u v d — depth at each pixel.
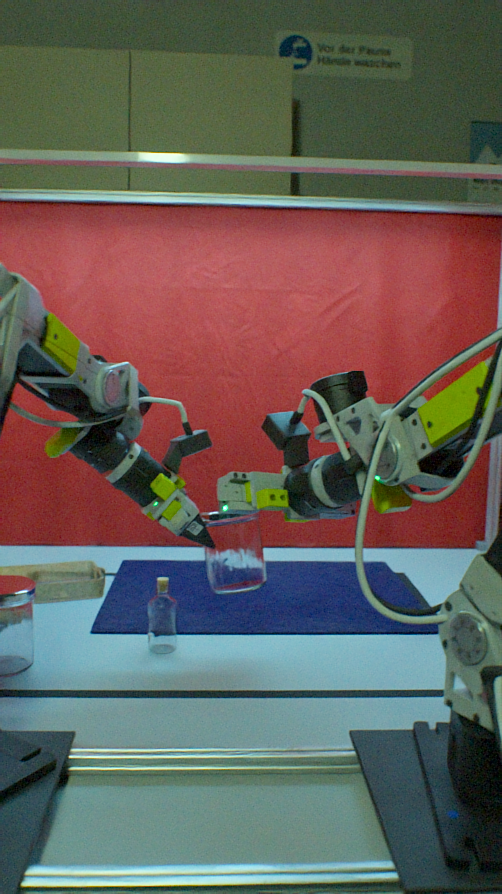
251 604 1.178
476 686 0.604
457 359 0.595
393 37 2.070
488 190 2.135
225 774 0.703
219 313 1.480
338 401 0.771
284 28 2.048
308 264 1.481
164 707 0.836
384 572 1.365
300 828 0.624
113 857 0.582
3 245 1.446
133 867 0.542
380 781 0.651
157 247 1.468
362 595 1.232
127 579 1.294
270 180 1.804
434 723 0.810
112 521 1.523
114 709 0.829
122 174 1.777
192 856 0.586
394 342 1.511
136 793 0.670
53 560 1.415
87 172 1.770
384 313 1.497
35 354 0.728
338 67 2.069
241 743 0.761
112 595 1.207
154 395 1.503
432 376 0.619
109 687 0.883
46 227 1.450
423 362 1.514
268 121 1.786
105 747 0.710
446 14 2.074
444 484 0.692
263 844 0.602
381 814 0.603
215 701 0.853
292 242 1.477
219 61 1.760
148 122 1.766
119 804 0.652
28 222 1.447
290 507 0.837
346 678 0.921
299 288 1.488
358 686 0.899
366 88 2.084
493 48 2.095
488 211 1.456
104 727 0.788
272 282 1.488
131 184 1.781
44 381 0.789
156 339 1.490
